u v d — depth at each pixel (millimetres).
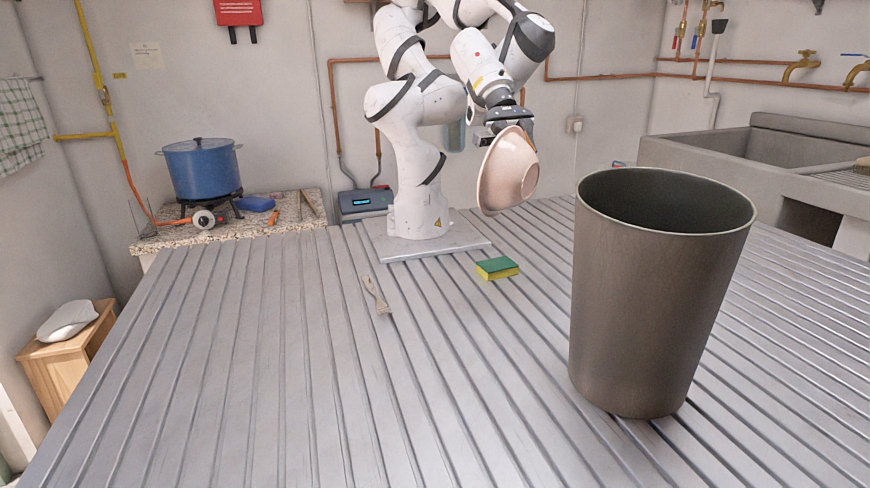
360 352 761
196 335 820
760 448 558
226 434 605
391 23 1107
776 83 1824
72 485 537
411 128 1054
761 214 1357
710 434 581
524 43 891
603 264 524
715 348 742
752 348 738
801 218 1347
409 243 1140
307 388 701
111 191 1939
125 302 2135
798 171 1279
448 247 1110
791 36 1768
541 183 2532
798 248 1080
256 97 1959
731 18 2000
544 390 665
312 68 1978
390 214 1314
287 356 757
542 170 2502
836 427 583
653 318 511
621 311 529
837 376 670
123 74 1790
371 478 537
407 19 1129
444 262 1066
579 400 644
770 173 1313
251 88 1940
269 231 1695
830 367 689
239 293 958
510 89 881
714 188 604
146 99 1846
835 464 534
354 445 583
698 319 512
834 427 583
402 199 1151
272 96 1976
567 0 2179
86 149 1853
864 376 668
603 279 532
